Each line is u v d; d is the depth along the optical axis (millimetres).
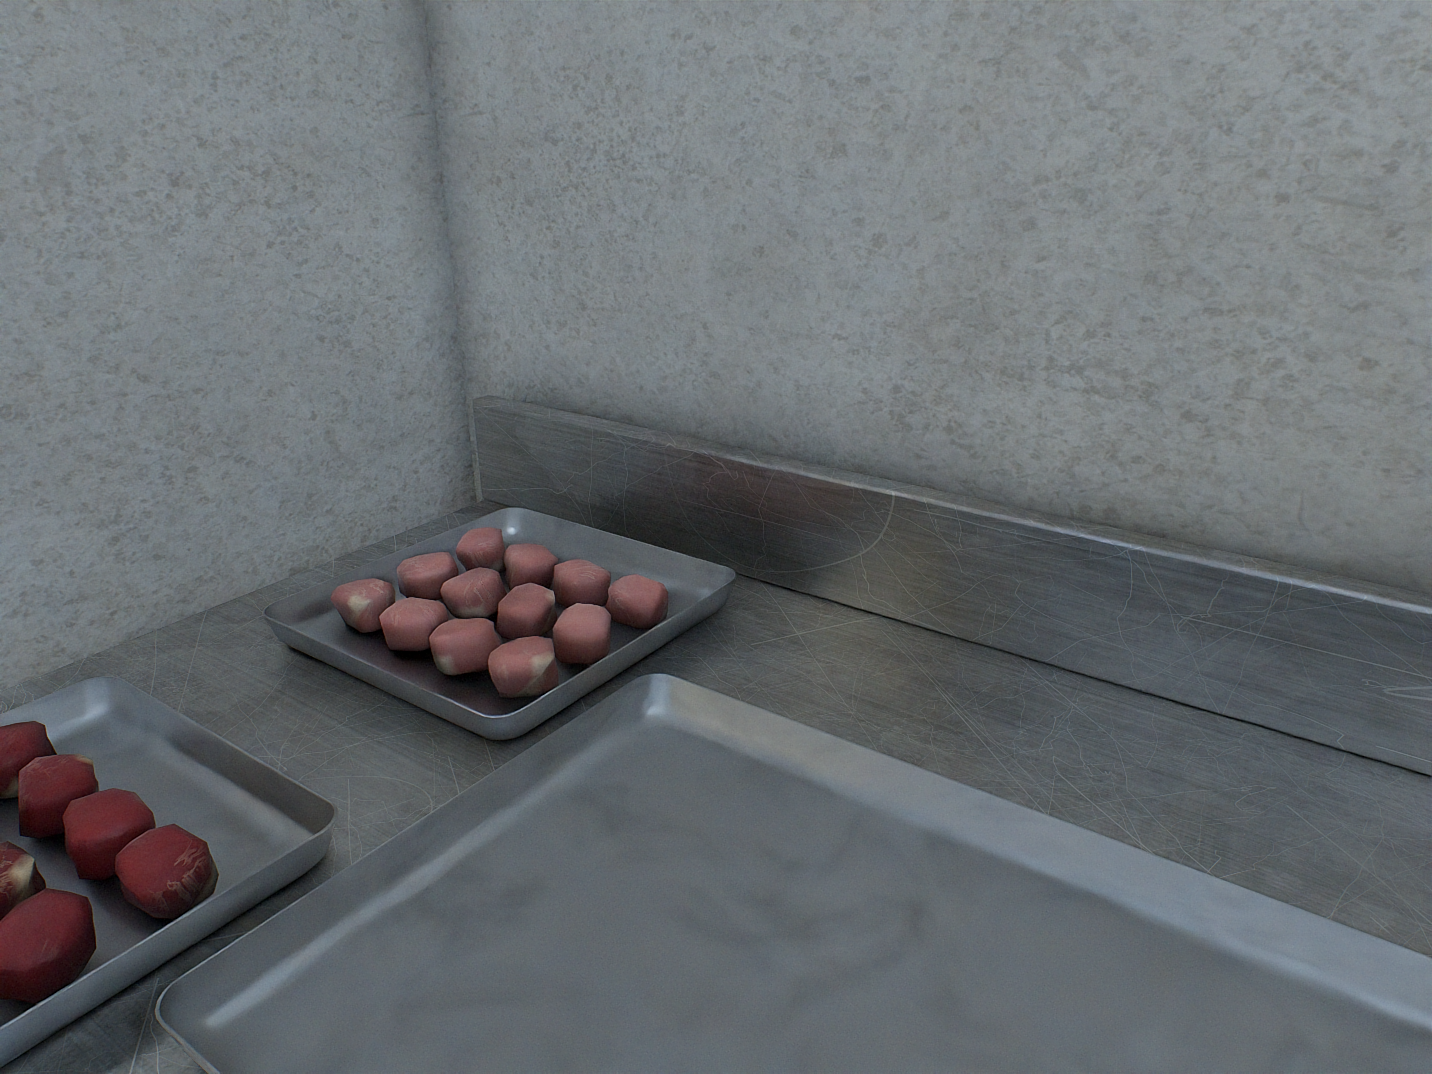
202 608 703
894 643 597
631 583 610
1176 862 427
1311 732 500
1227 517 529
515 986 371
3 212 562
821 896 410
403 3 726
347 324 745
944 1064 339
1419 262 449
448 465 848
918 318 593
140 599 668
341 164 715
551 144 711
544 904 408
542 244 745
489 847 439
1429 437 467
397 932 395
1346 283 467
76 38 572
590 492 741
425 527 766
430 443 828
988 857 429
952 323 582
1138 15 482
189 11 615
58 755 458
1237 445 515
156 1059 346
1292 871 421
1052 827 419
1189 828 446
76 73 575
